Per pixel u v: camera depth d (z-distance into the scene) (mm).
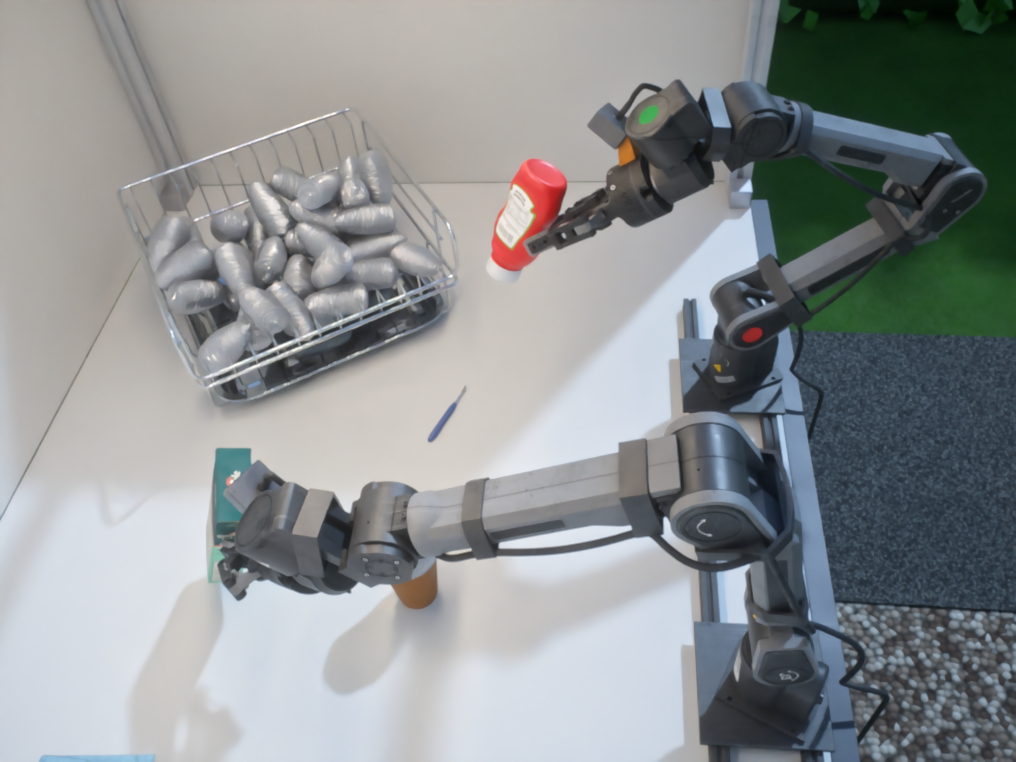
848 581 1998
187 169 1637
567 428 1227
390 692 997
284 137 1580
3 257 1195
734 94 911
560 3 1345
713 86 1427
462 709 978
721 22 1344
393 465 1208
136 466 1241
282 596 1088
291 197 1402
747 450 681
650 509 645
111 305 1463
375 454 1222
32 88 1246
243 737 975
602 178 1585
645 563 1080
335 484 1194
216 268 1348
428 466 1202
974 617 1923
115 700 1014
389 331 1365
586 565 1084
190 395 1322
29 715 1010
